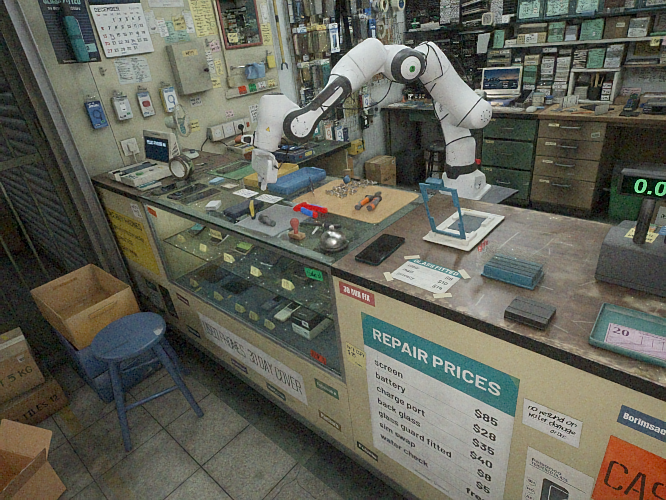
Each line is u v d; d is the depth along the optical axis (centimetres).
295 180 176.2
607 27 288.2
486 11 343.2
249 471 161.4
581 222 118.2
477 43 330.0
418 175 414.9
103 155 221.6
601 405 76.6
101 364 192.9
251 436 175.3
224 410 189.1
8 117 254.8
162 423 186.3
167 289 209.3
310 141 301.6
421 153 406.4
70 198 219.1
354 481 153.5
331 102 129.9
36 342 223.2
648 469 75.7
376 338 112.8
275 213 147.4
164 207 169.3
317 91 323.2
